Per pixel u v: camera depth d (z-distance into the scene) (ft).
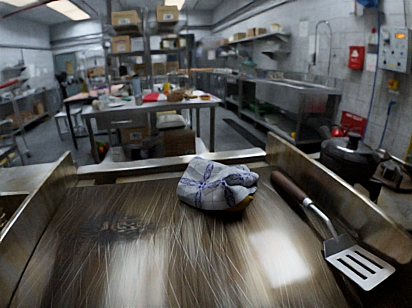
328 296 0.652
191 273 0.864
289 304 0.666
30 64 16.588
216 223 1.159
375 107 5.468
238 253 0.949
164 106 5.430
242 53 14.690
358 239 0.871
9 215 1.437
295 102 7.272
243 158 1.960
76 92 23.627
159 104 5.526
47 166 1.807
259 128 11.386
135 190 1.514
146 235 1.097
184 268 0.891
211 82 18.712
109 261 0.930
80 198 1.432
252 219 1.165
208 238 1.058
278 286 0.753
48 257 0.923
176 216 1.235
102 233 1.110
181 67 37.254
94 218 1.230
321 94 7.023
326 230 1.001
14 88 13.782
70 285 0.786
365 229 0.828
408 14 3.106
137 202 1.379
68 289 0.765
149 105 5.481
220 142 9.665
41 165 1.834
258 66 13.717
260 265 0.868
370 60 5.243
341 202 1.019
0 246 0.702
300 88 6.743
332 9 6.254
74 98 8.974
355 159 1.298
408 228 1.006
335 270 0.760
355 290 0.634
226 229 1.109
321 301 0.641
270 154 1.857
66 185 1.529
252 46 14.037
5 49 12.539
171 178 1.652
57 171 1.406
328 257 0.827
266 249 0.951
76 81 11.368
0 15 11.035
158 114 15.574
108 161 6.703
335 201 1.069
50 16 16.248
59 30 19.970
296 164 1.465
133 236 1.091
